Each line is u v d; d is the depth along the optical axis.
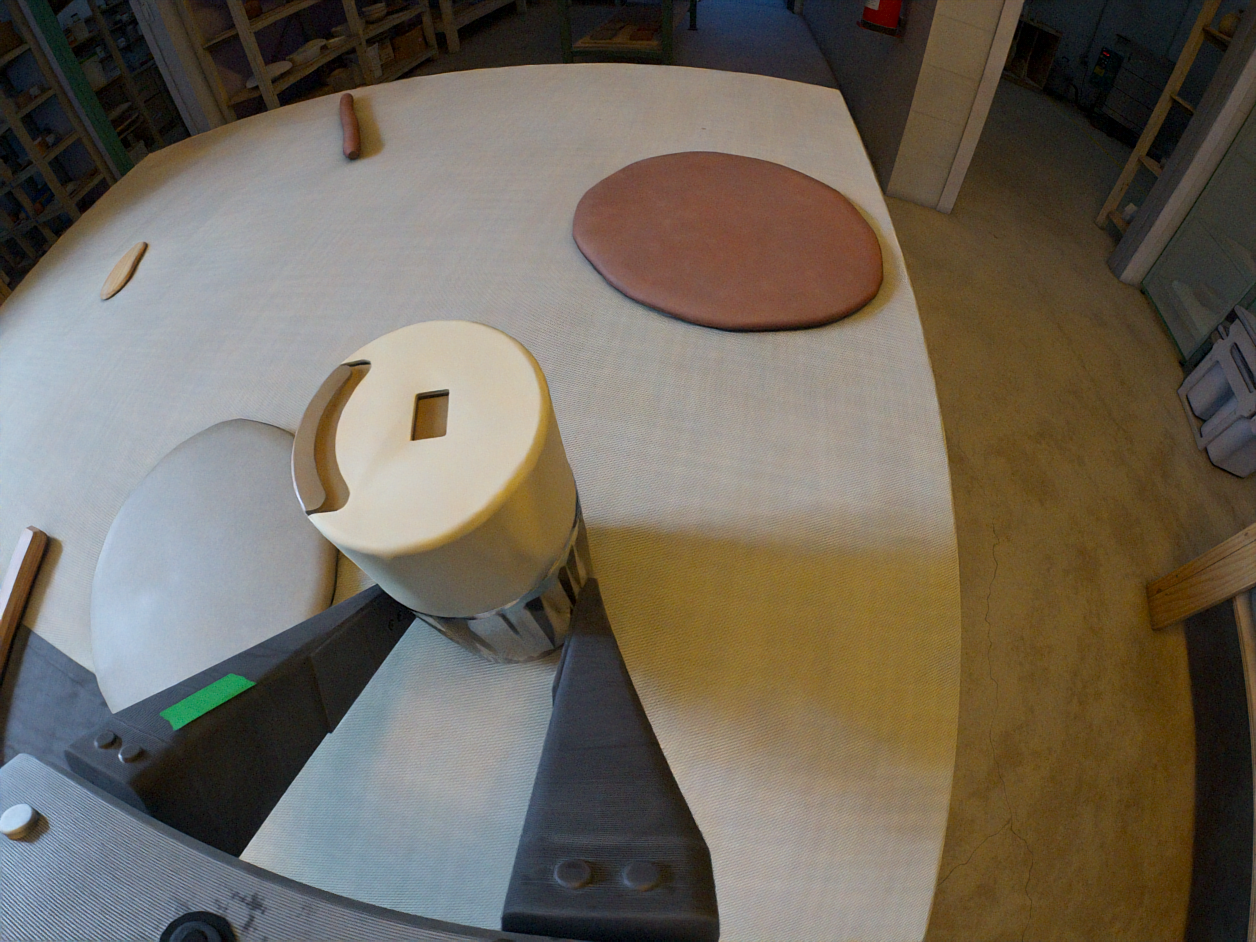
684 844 0.053
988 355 1.290
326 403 0.103
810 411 0.228
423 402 0.104
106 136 1.837
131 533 0.198
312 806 0.147
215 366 0.267
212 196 0.419
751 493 0.208
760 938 0.122
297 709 0.091
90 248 0.431
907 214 1.669
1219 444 0.997
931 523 0.197
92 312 0.336
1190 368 1.279
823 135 0.383
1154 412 1.169
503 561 0.103
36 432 0.258
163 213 0.427
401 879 0.135
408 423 0.098
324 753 0.158
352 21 2.106
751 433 0.223
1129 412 1.172
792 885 0.131
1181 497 0.999
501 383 0.102
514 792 0.154
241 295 0.303
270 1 1.786
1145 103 2.321
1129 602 0.872
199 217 0.394
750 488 0.210
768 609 0.184
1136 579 0.899
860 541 0.195
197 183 0.455
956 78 1.217
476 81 0.492
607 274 0.270
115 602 0.178
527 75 0.488
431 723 0.166
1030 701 0.805
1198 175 0.978
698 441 0.222
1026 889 0.593
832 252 0.277
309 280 0.301
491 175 0.350
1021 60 3.113
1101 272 1.567
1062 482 1.063
